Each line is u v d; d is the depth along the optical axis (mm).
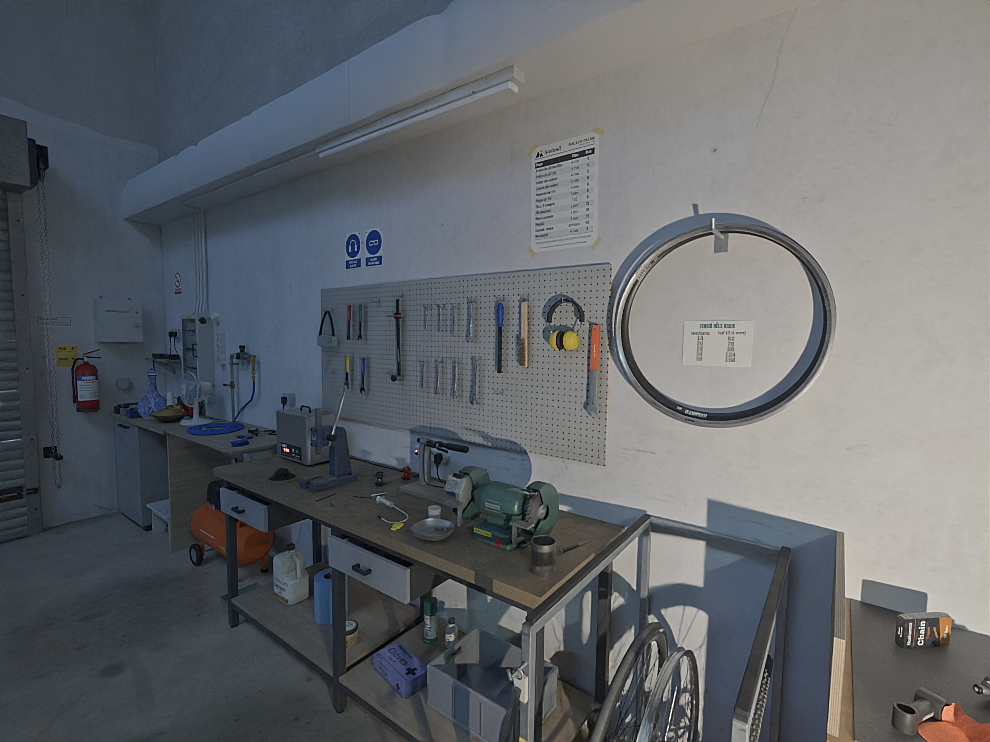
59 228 3730
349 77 2156
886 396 1295
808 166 1372
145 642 2397
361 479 2295
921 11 1212
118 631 2482
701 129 1538
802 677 1451
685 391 1612
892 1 1244
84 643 2382
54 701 2006
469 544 1592
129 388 4159
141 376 4225
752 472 1503
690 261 1580
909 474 1275
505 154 2000
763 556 1497
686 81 1557
